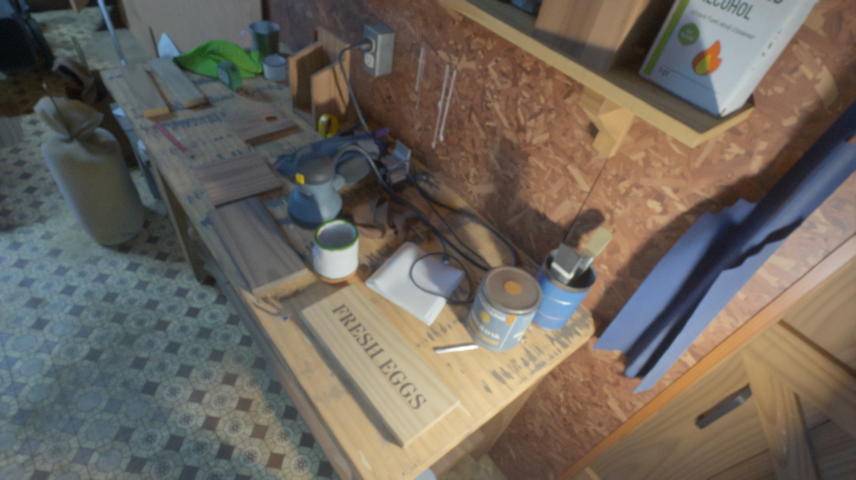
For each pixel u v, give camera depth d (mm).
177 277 1861
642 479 1170
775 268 625
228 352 1672
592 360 977
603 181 783
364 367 746
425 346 811
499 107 900
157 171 1439
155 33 2685
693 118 517
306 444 1494
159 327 1698
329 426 691
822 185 507
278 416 1542
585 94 605
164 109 1154
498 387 777
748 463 909
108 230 1870
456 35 912
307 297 845
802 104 533
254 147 1123
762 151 582
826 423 763
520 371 804
